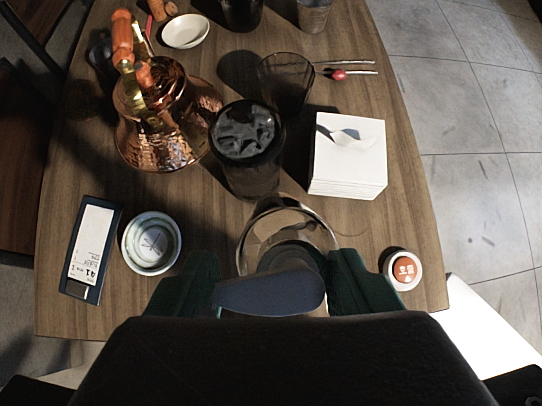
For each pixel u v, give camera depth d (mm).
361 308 78
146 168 458
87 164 484
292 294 96
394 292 84
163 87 383
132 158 456
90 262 430
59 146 495
